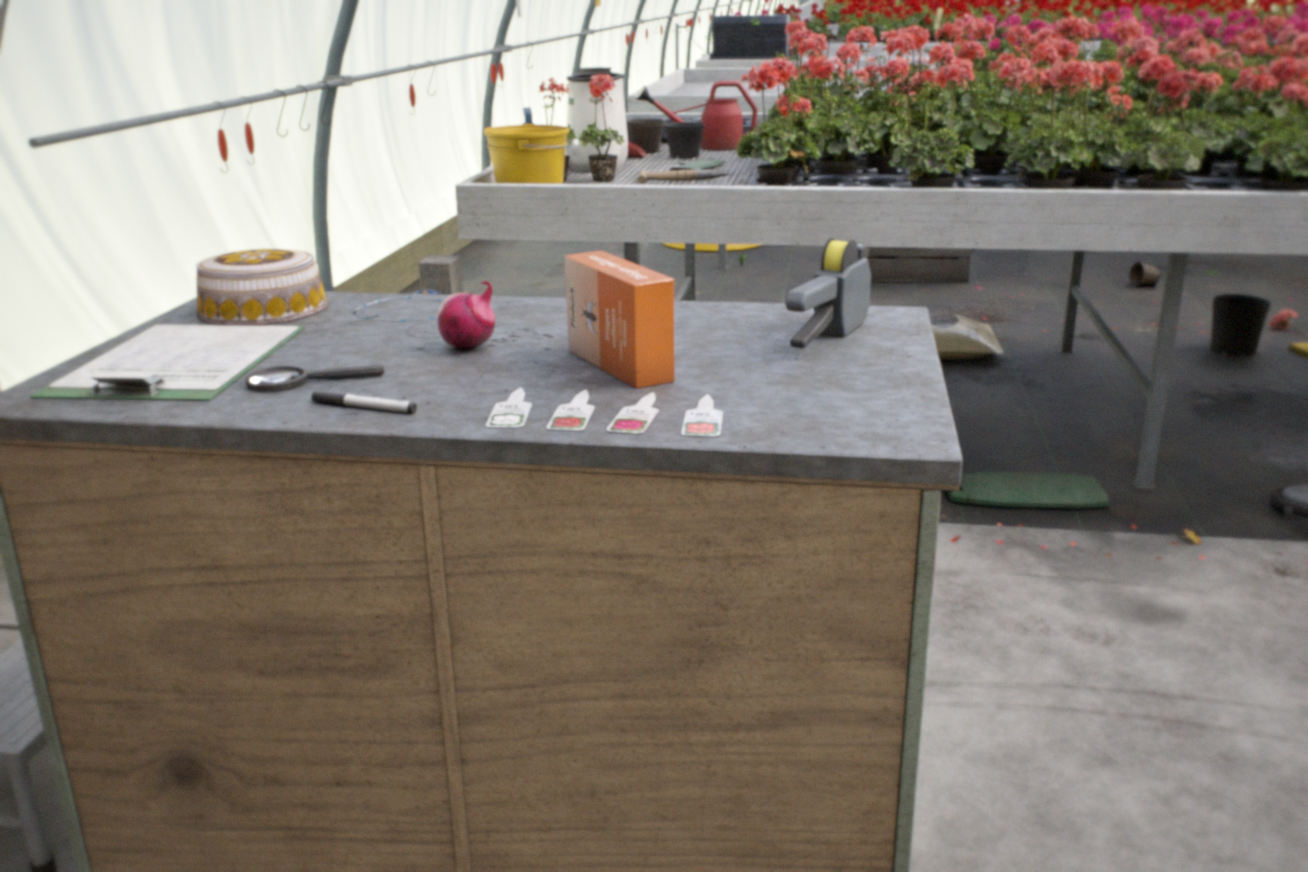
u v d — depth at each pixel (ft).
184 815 5.102
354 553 4.475
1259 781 6.835
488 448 4.206
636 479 4.175
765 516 4.148
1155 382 10.417
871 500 4.062
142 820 5.152
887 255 18.115
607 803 4.716
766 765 4.529
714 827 4.675
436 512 4.339
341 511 4.417
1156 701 7.603
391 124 17.175
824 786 4.522
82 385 4.774
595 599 4.381
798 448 4.057
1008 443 11.854
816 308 5.271
